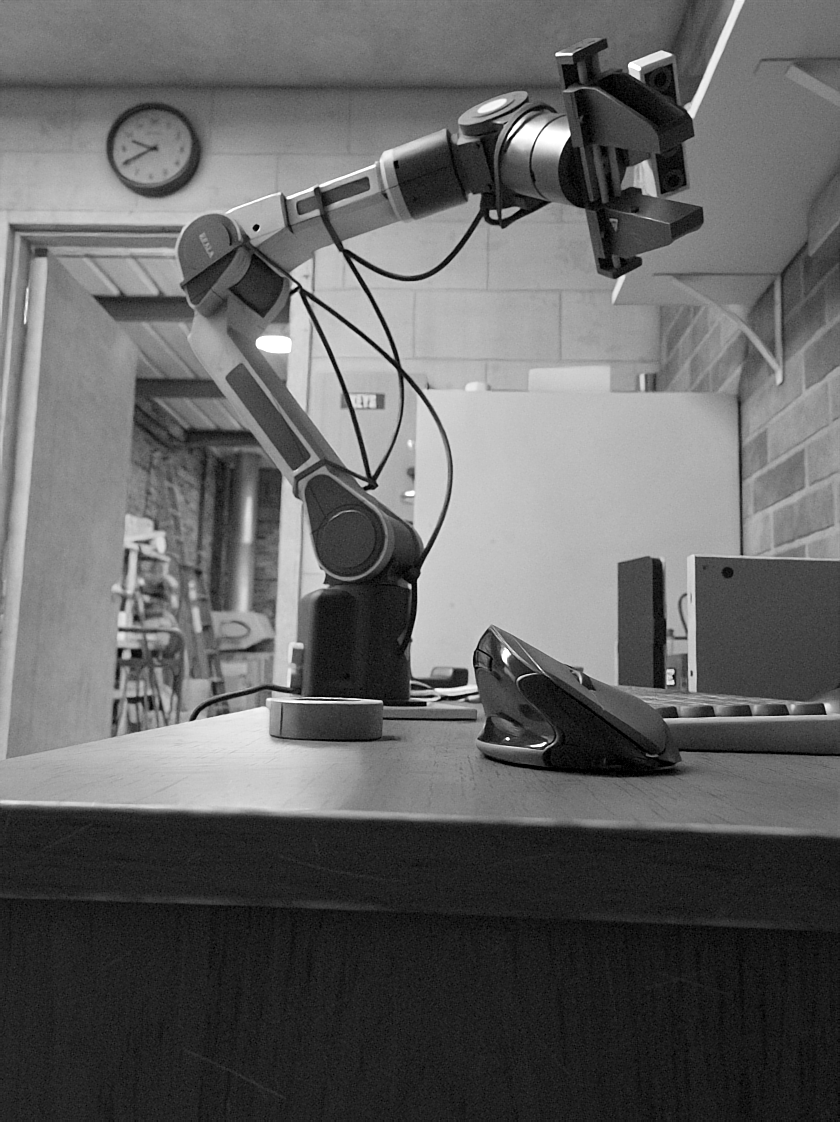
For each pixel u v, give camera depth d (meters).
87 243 2.646
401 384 0.830
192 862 0.229
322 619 0.655
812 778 0.337
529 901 0.224
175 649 8.898
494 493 1.699
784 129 1.109
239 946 0.235
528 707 0.340
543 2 2.222
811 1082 0.225
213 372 0.740
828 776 0.346
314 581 2.379
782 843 0.223
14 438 2.592
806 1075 0.225
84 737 3.049
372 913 0.235
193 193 2.537
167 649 8.827
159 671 8.559
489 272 2.469
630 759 0.330
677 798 0.271
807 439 1.373
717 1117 0.225
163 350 7.948
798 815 0.245
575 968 0.231
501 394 1.723
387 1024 0.231
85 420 2.983
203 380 8.710
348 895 0.226
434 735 0.491
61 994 0.236
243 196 2.529
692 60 2.149
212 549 11.902
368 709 0.451
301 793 0.259
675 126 0.518
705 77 1.038
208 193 2.535
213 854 0.229
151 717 8.057
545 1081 0.228
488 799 0.257
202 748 0.384
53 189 2.557
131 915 0.237
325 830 0.228
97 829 0.231
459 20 2.290
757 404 1.608
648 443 1.698
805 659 0.706
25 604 2.577
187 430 10.679
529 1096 0.227
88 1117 0.232
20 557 2.554
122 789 0.258
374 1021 0.231
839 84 1.024
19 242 2.575
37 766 0.308
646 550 1.672
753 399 1.631
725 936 0.230
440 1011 0.231
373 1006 0.232
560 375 1.757
